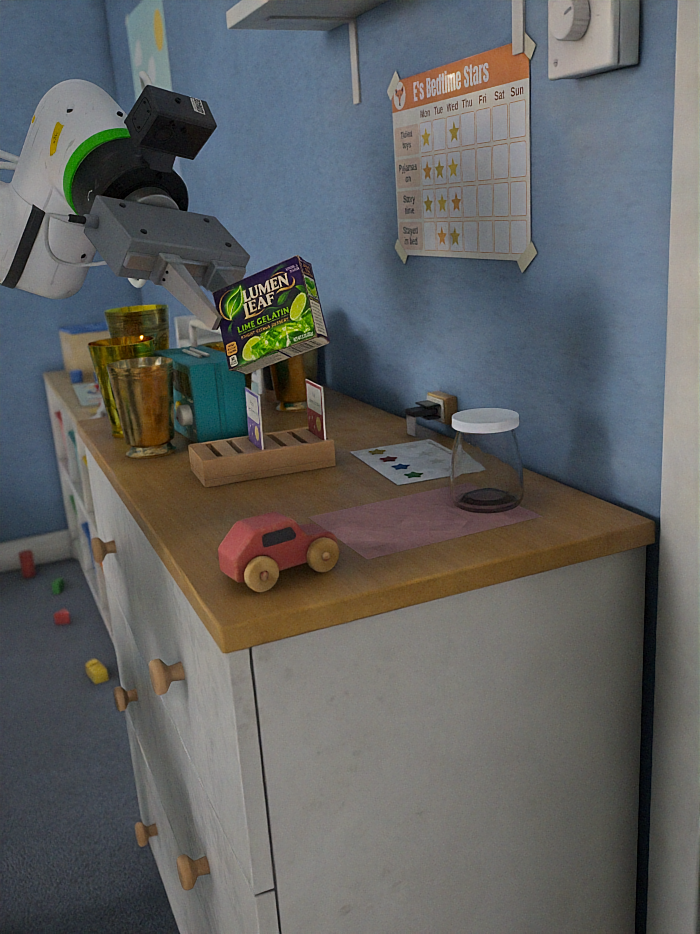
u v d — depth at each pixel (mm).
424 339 1154
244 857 725
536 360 935
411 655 722
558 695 798
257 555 690
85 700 2067
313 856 729
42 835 1621
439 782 765
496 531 782
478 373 1046
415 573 705
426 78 1037
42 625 2469
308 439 1013
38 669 2226
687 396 723
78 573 2817
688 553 753
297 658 680
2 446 2797
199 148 840
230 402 1131
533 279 915
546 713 797
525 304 936
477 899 816
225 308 757
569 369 886
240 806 704
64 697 2087
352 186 1275
